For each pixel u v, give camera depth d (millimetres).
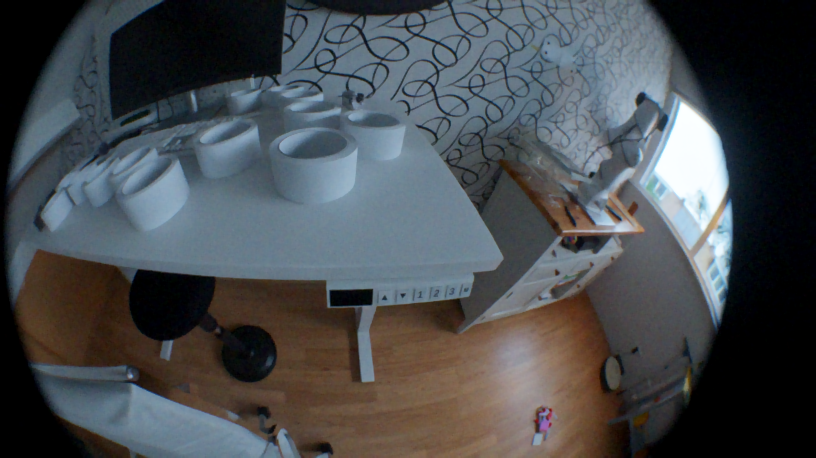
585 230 547
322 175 210
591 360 981
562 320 1278
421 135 413
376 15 437
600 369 899
